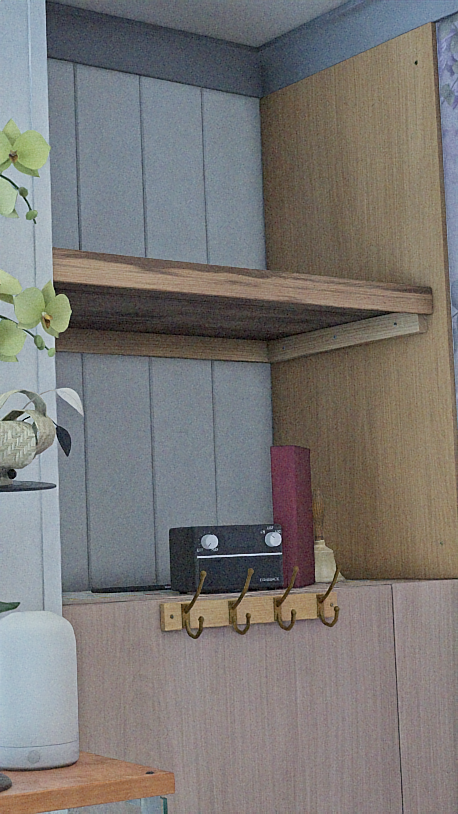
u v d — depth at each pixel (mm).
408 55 2463
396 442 2463
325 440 2616
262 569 2135
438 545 2374
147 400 2577
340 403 2584
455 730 2290
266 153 2781
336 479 2588
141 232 2606
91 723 1897
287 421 2707
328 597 2145
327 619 2155
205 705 2008
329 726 2137
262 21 2601
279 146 2748
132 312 2346
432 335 2398
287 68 2728
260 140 2802
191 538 2095
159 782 1396
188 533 2104
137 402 2564
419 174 2433
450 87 2397
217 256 2704
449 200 2392
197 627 1999
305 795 2097
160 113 2658
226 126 2749
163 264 2078
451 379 2364
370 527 2511
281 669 2094
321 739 2126
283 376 2720
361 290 2305
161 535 2566
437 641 2286
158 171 2642
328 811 2120
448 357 2366
